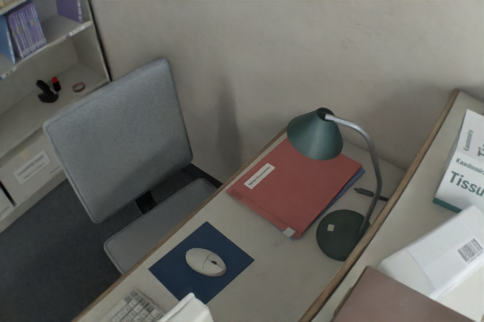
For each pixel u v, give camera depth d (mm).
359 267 538
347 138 1182
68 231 1883
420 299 389
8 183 1806
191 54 1459
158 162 1297
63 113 986
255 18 1132
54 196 2050
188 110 1728
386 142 1082
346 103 1101
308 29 1028
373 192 1030
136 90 1107
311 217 982
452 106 775
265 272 903
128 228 1343
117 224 1908
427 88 882
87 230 1886
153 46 1603
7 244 1824
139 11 1512
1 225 1864
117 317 809
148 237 1305
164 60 1134
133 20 1584
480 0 650
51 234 1871
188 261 907
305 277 887
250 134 1521
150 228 1332
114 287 886
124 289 882
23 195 1920
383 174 1087
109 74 2081
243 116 1480
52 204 2010
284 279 887
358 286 410
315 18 989
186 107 1724
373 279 414
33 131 1800
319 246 933
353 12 898
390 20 841
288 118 1315
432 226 574
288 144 1164
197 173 2051
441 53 798
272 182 1068
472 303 473
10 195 1948
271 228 988
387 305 390
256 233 980
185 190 1454
